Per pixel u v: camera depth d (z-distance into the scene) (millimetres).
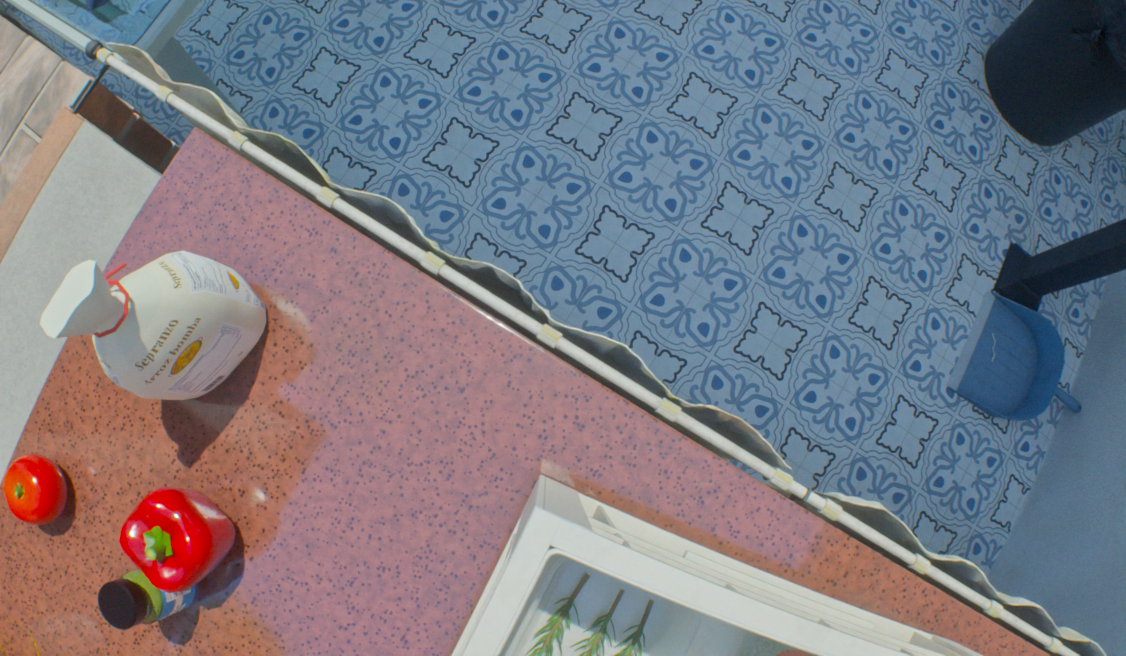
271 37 1641
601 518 472
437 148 1591
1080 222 1571
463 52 1628
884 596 530
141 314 408
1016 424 1494
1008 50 1483
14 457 546
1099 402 1355
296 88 1618
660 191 1575
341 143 1595
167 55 917
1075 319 1532
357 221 594
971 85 1625
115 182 626
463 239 1560
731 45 1631
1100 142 1609
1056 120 1444
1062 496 1325
